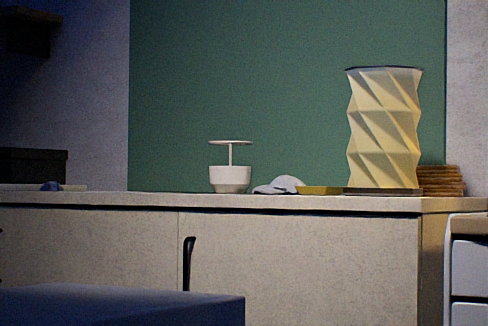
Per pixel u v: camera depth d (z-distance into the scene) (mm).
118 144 3014
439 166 2331
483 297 2171
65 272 2562
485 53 2458
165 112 2906
